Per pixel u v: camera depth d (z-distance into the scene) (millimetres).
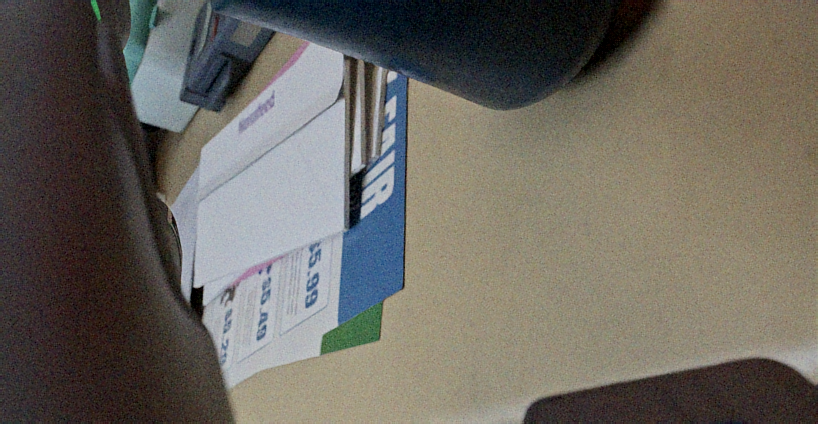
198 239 528
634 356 173
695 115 175
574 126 215
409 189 297
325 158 352
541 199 219
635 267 180
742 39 169
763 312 147
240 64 599
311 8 174
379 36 184
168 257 54
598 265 191
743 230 156
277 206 400
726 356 152
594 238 195
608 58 209
